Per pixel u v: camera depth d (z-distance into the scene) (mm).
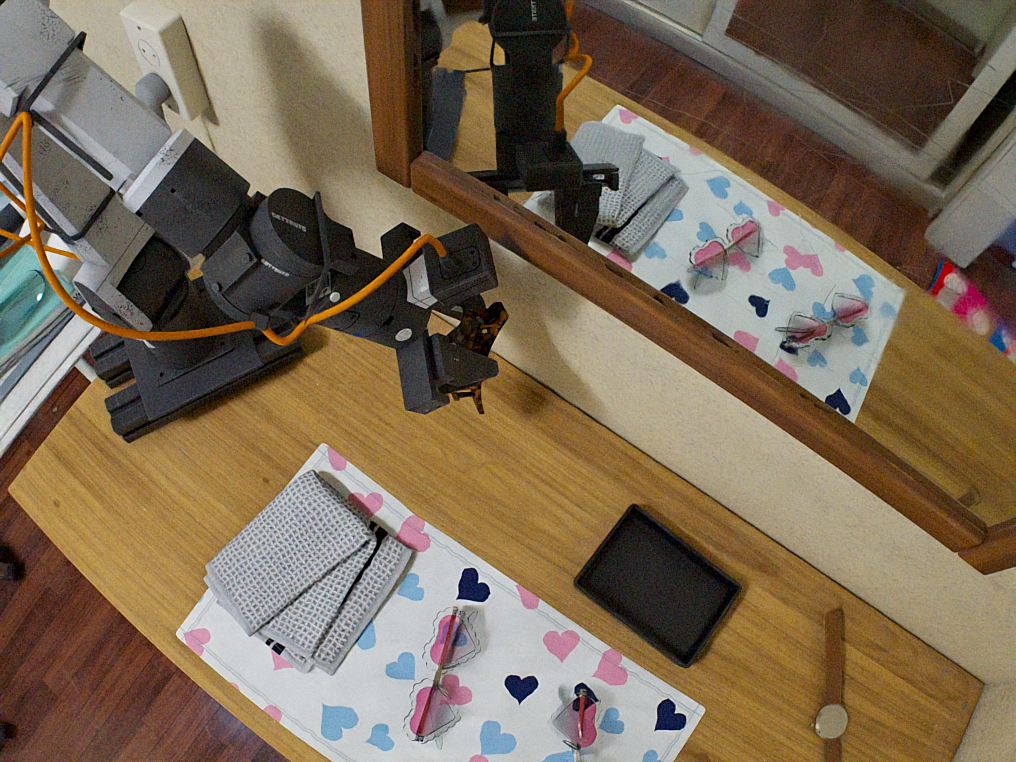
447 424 713
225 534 649
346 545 631
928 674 650
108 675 1355
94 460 661
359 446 696
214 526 651
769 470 599
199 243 380
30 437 1540
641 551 677
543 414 726
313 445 692
